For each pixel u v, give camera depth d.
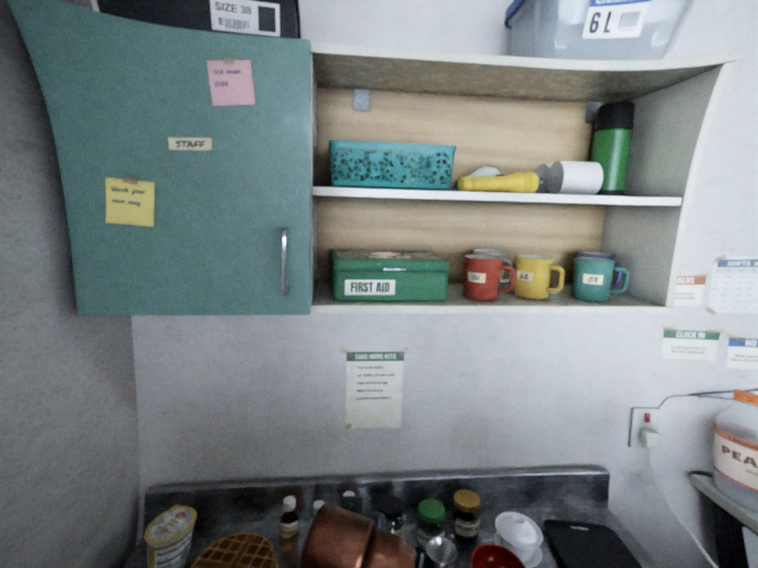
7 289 0.648
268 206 0.735
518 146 1.011
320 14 0.922
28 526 0.751
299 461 1.100
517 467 1.172
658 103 0.907
